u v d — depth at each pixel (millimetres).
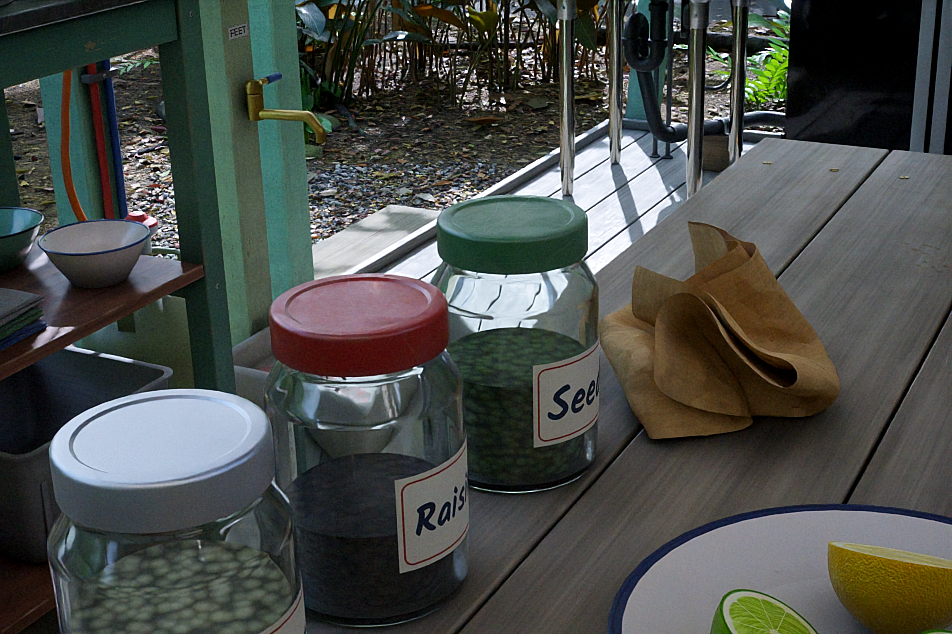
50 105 2395
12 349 1700
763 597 507
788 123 3411
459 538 554
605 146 4276
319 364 510
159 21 1819
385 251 3323
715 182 1095
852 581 509
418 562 538
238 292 2708
